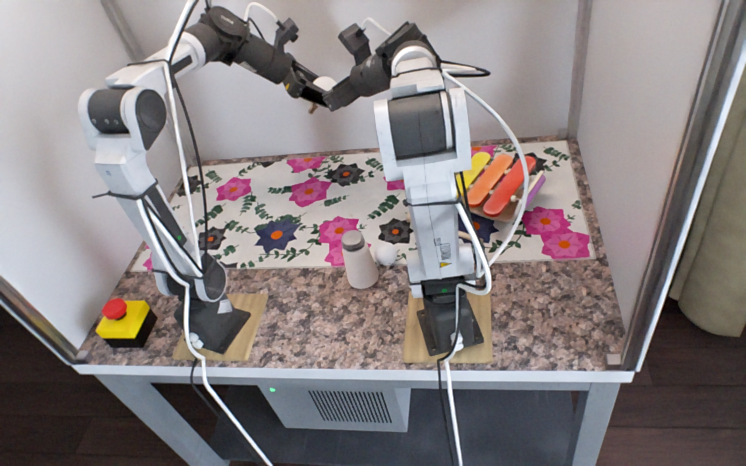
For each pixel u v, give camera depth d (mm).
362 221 1077
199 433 1660
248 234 1108
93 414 1777
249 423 1396
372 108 1178
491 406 1317
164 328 962
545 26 1003
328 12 1032
